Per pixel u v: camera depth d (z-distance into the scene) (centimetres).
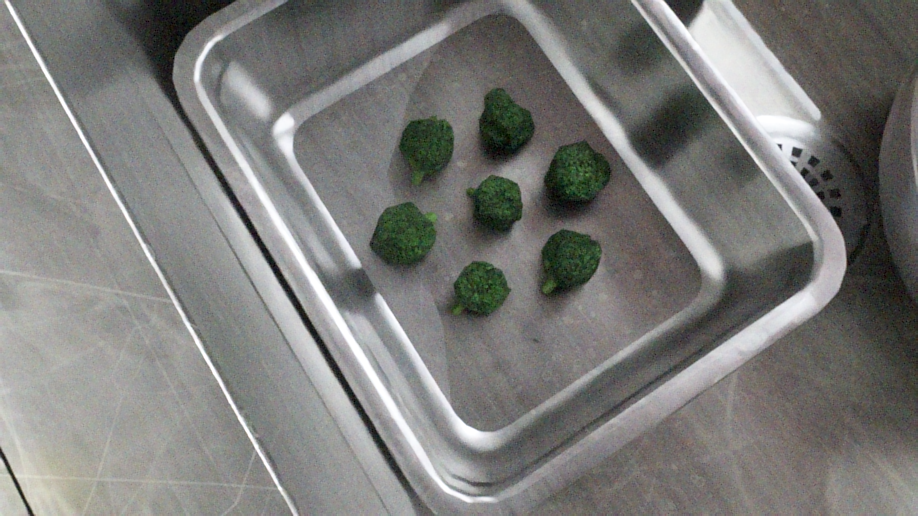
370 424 41.6
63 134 18.3
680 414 48.9
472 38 54.9
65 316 17.3
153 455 16.6
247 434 16.7
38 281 17.5
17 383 16.9
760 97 53.9
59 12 24.9
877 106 53.7
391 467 38.7
